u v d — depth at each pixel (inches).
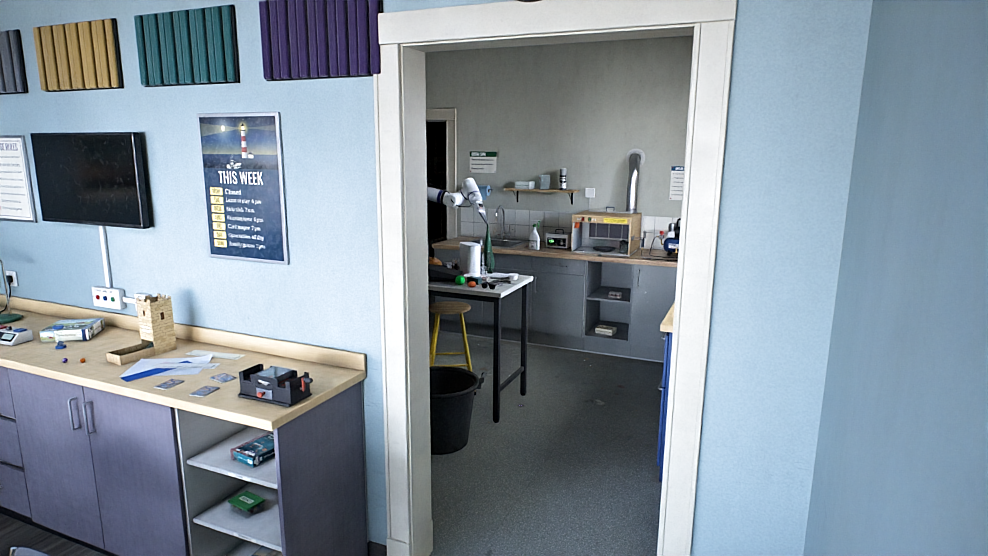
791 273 72.05
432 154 319.45
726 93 70.38
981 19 29.09
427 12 83.11
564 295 216.59
